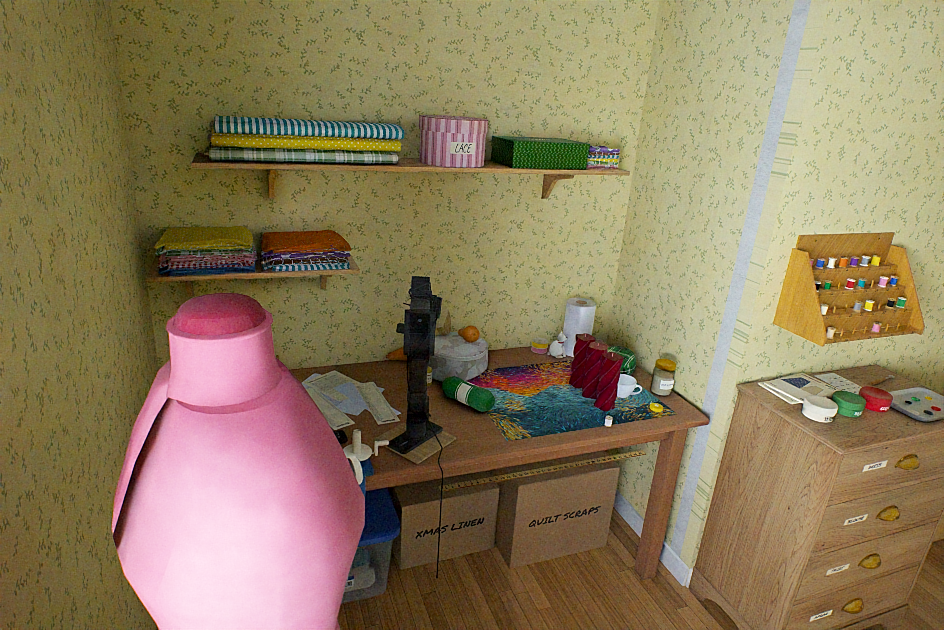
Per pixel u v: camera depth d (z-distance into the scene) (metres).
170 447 0.545
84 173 1.306
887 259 2.106
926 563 2.597
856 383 2.117
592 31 2.248
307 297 2.222
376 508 2.232
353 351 2.365
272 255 1.930
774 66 1.830
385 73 2.041
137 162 1.874
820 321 1.855
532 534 2.382
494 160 2.221
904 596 2.199
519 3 2.117
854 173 1.915
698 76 2.133
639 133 2.470
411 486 2.374
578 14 2.206
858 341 2.228
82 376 1.184
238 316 0.572
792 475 1.880
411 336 1.651
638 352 2.577
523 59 2.193
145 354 1.887
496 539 2.518
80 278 1.219
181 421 0.558
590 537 2.511
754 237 1.947
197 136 1.908
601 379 2.111
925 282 2.246
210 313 0.564
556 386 2.286
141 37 1.765
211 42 1.831
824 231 1.960
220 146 1.753
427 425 1.929
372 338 2.374
